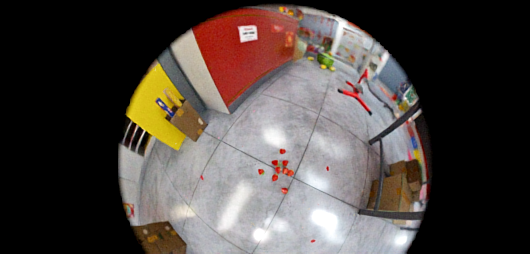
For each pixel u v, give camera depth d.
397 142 0.714
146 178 0.561
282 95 0.809
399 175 0.288
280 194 0.570
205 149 0.656
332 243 0.461
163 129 0.421
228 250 0.452
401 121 0.248
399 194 0.243
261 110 0.749
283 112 0.741
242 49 0.363
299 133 0.684
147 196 0.489
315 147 0.654
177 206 0.517
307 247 0.466
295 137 0.674
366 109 0.812
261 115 0.733
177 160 0.634
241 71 0.529
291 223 0.520
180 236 0.433
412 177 0.248
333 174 0.600
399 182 0.273
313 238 0.484
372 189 0.537
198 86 0.477
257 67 0.633
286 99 0.791
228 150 0.650
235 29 0.168
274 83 0.879
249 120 0.720
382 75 1.670
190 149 0.661
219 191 0.571
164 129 0.432
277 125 0.703
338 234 0.479
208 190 0.570
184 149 0.663
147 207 0.440
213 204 0.545
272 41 0.472
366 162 0.622
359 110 0.806
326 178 0.594
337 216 0.519
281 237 0.494
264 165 0.620
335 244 0.456
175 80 0.286
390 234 0.370
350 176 0.593
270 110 0.748
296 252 0.458
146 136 0.666
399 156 0.646
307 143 0.662
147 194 0.498
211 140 0.677
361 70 1.255
